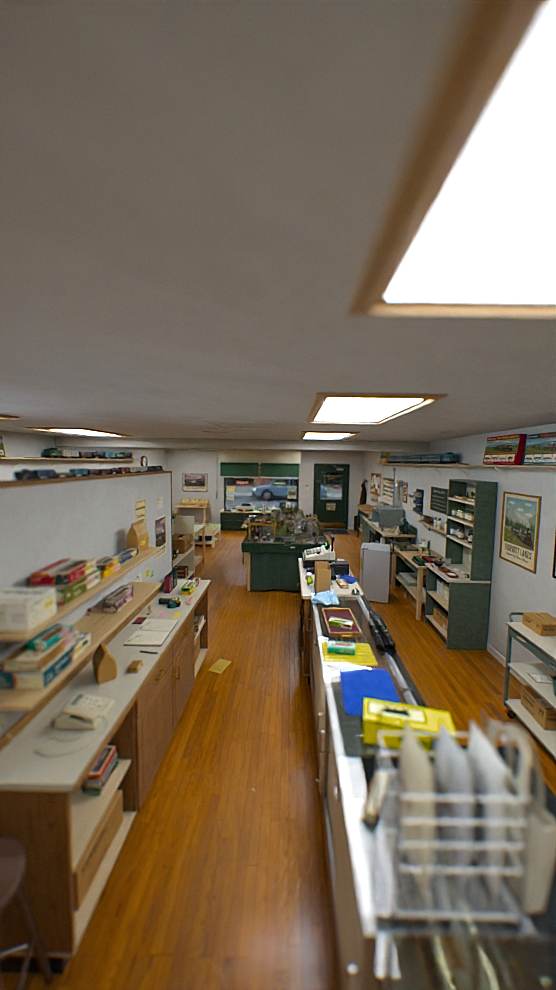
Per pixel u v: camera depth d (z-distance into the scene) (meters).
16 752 1.529
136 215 0.539
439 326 0.956
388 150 0.421
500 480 3.881
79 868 1.588
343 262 0.657
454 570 4.376
